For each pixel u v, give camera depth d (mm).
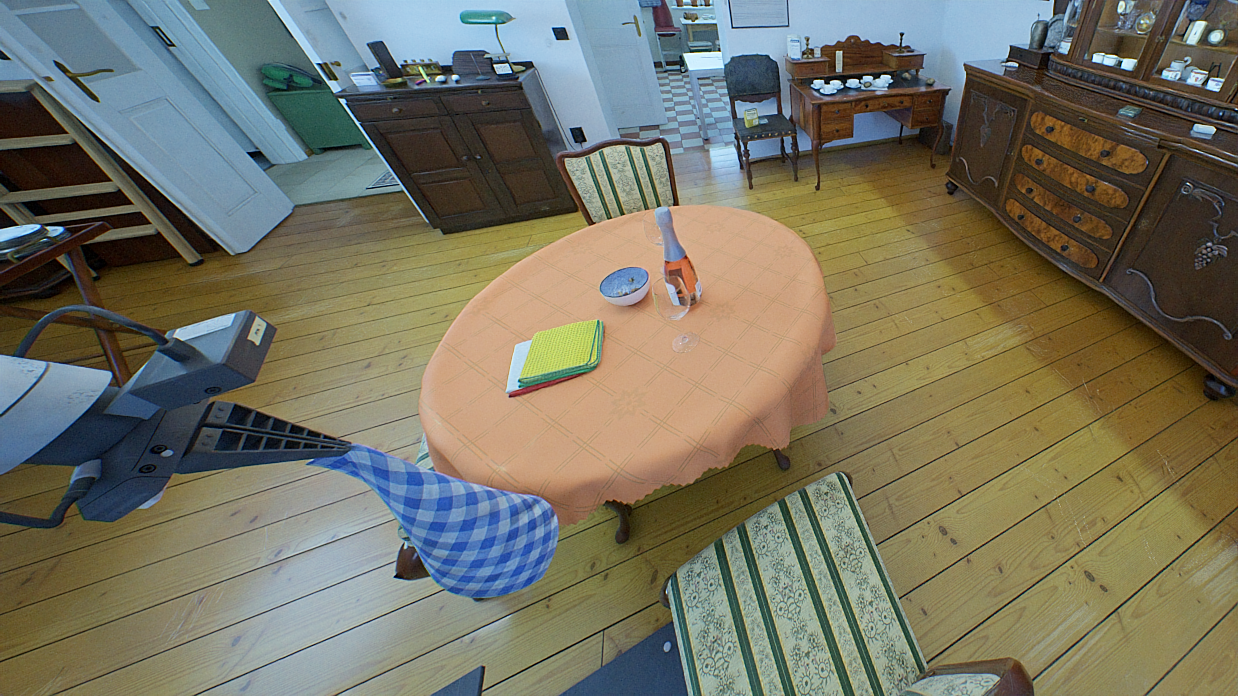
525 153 2527
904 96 3150
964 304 2213
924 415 1663
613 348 1001
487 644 1080
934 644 1104
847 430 1601
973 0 3346
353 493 1368
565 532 1293
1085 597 1196
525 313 1089
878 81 3131
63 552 1215
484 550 568
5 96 1870
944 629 1130
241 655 1051
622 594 1172
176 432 334
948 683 539
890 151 3976
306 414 1592
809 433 1586
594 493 769
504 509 591
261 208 2566
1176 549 1302
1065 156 2074
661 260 1294
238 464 370
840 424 1620
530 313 1089
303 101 3337
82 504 296
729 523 1326
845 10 3294
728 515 1345
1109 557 1279
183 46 2854
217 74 2986
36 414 279
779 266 1286
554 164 2625
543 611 1137
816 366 1060
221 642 1069
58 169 2025
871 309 2161
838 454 1522
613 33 3801
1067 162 2070
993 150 2629
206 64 2940
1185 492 1445
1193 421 1675
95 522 1280
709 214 1532
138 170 2046
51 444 289
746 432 891
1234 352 1608
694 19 6011
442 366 937
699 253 1330
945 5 3640
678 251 1019
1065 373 1855
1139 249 1875
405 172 2325
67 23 1916
